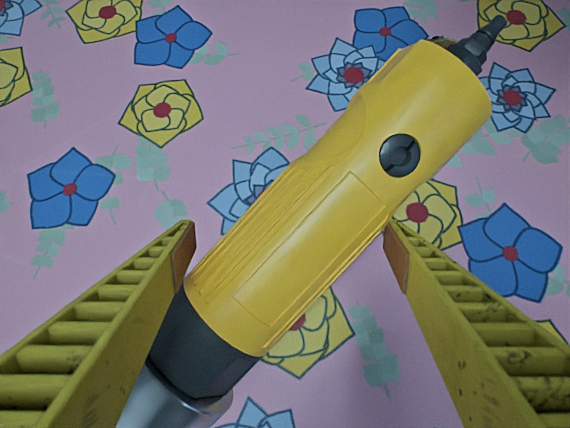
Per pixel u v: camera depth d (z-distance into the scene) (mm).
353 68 361
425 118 129
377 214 135
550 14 378
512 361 81
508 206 312
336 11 385
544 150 328
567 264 295
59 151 338
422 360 274
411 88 130
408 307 287
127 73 364
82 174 330
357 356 276
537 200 313
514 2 384
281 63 365
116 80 362
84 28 384
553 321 281
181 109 350
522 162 325
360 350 277
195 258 303
